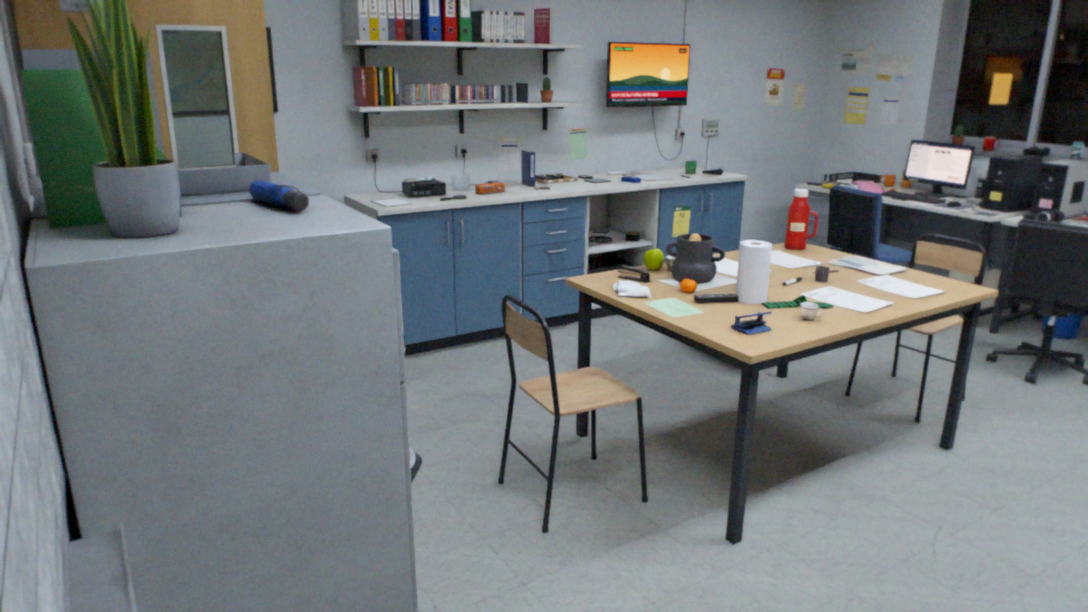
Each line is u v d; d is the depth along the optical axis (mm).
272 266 1454
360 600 1764
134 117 1413
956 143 5719
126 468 1408
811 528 2855
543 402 2835
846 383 4173
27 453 875
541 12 4827
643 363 4433
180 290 1377
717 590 2513
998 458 3374
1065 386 4150
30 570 728
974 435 3587
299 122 4350
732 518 2733
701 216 5403
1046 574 2592
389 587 1798
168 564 1498
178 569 1512
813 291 3167
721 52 5877
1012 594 2493
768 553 2707
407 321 4389
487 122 4980
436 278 4415
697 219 5391
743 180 5532
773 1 6023
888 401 3951
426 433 3571
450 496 3051
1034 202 4812
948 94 5884
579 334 3411
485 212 4471
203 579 1546
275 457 1560
